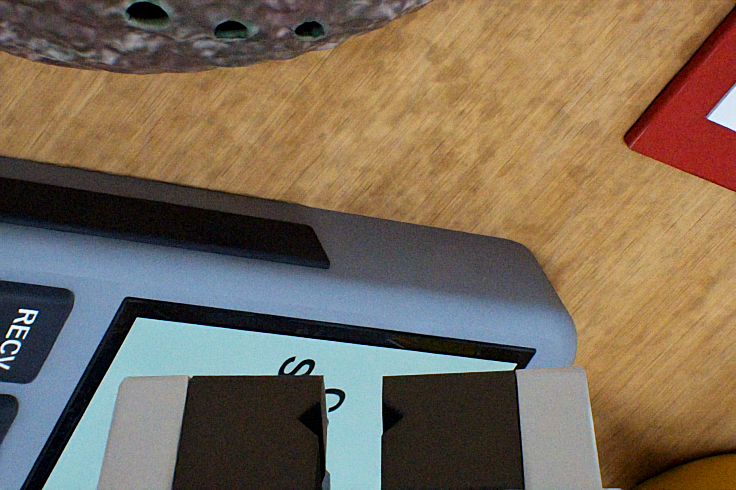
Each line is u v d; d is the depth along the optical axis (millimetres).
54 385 320
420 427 145
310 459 142
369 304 334
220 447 143
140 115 318
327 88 328
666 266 387
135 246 312
